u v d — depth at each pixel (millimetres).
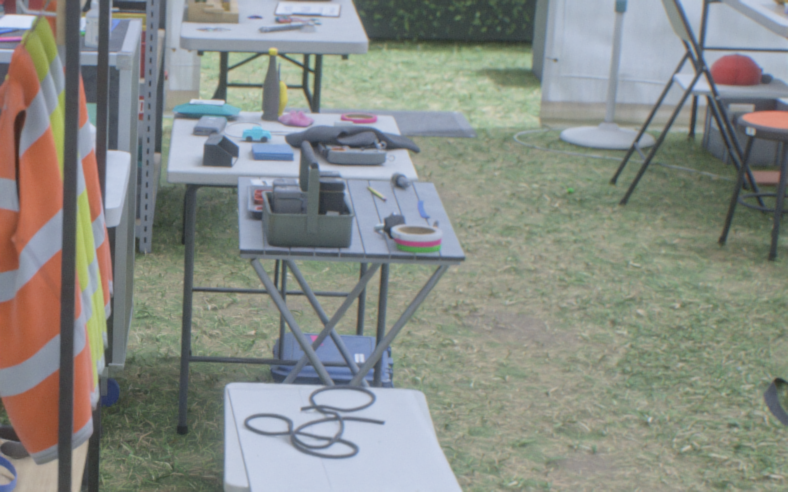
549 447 5280
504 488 4997
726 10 9132
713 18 9147
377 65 10880
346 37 6875
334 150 5135
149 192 7007
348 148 5165
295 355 5557
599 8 9174
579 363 5964
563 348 6102
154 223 7451
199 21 7142
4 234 3587
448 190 8081
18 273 3571
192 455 5183
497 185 8179
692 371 5885
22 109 3492
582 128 9118
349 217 4335
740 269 7001
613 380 5818
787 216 7751
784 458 5188
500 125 9361
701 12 9143
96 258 4064
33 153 3553
